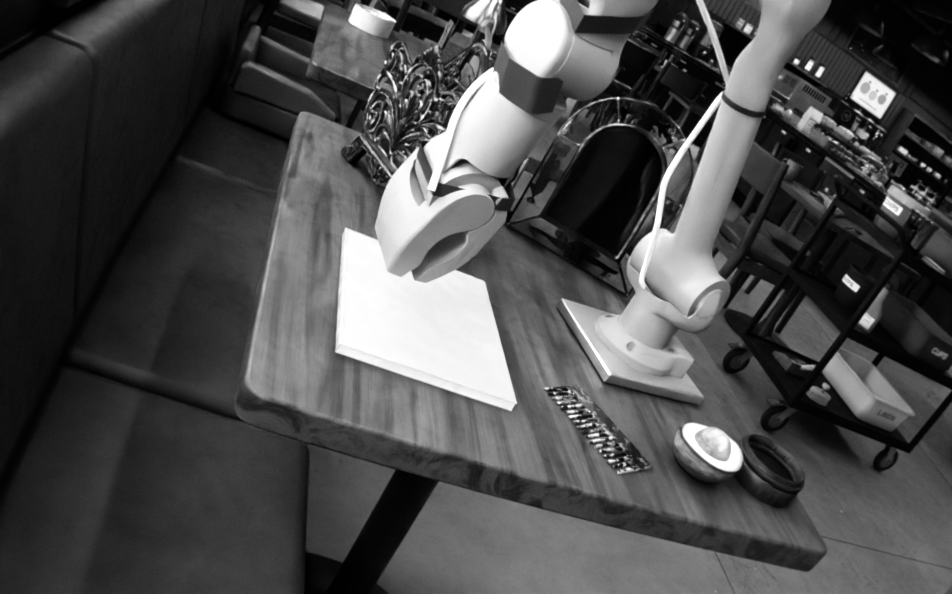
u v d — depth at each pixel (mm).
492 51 1812
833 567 2362
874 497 3003
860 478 3097
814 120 6647
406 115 951
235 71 1755
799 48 9564
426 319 771
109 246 1010
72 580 673
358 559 1147
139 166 1106
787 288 3558
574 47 572
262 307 671
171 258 1203
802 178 4290
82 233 847
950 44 8489
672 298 879
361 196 979
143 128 1071
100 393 892
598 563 1851
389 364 682
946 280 2718
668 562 1985
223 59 1861
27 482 734
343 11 1968
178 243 1249
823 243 3738
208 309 1142
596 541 1921
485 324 822
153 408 919
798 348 4220
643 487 721
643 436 805
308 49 4571
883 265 5225
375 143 1010
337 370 648
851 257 5547
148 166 1181
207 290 1181
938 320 5166
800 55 9622
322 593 1360
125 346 983
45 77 628
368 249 839
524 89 594
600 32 574
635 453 758
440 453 626
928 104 10217
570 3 566
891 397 3283
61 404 845
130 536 751
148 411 910
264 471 927
